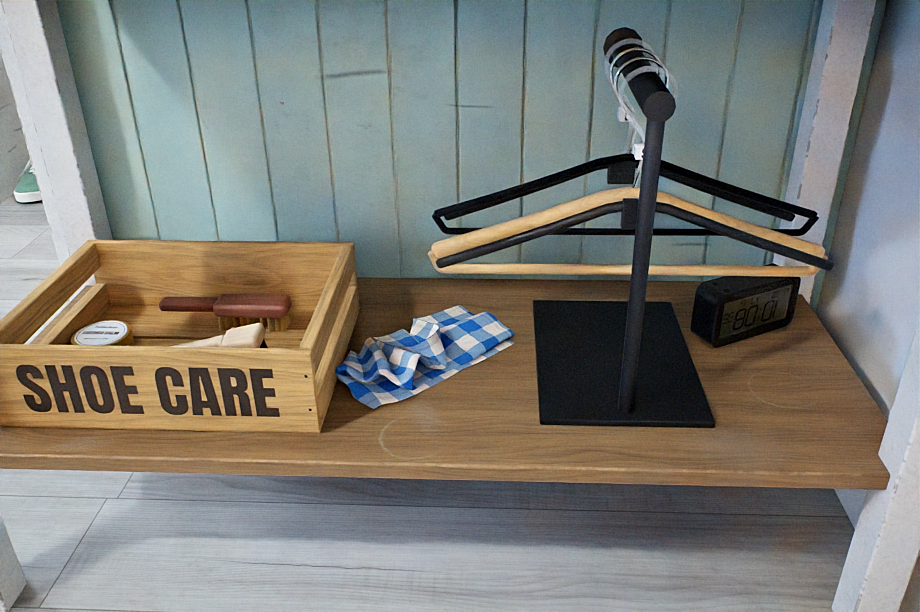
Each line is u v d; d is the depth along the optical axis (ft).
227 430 2.747
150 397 2.683
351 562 3.184
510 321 3.383
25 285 5.305
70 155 3.414
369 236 3.741
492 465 2.586
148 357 2.605
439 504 3.464
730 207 3.587
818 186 3.321
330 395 2.884
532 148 3.501
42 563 3.196
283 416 2.694
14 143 6.775
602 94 3.374
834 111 3.170
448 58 3.334
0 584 2.935
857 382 2.964
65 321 3.147
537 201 3.618
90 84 3.459
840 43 3.047
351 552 3.229
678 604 2.987
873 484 2.542
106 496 3.531
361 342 3.249
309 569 3.155
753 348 3.176
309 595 3.043
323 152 3.555
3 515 3.434
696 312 3.180
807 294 3.561
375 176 3.598
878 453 2.607
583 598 3.016
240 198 3.680
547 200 3.613
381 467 2.606
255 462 2.622
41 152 3.598
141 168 3.633
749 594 3.023
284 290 3.405
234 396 2.664
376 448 2.664
